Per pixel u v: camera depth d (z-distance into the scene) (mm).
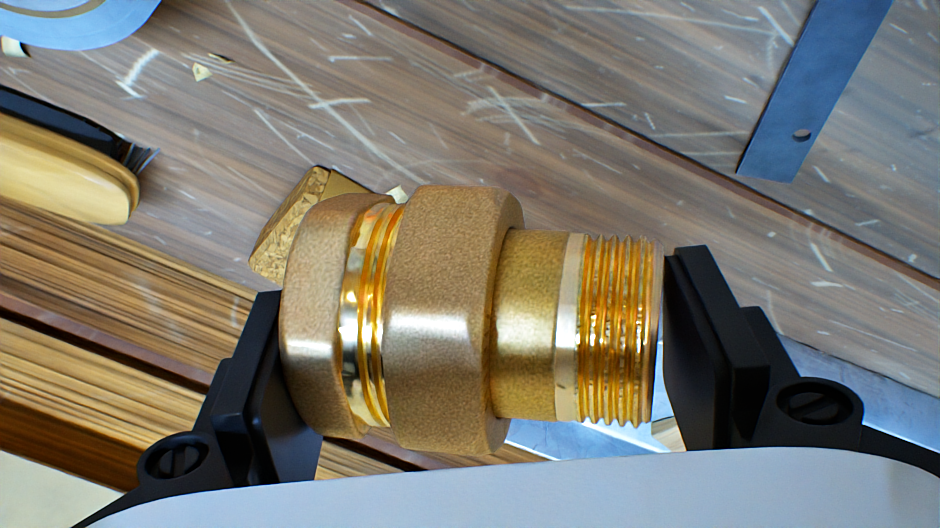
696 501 84
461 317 129
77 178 358
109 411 404
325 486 93
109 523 94
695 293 140
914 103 283
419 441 143
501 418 155
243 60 332
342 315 139
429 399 137
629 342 133
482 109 326
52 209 380
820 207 328
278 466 137
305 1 304
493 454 469
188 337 437
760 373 120
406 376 136
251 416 131
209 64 338
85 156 359
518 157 341
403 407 140
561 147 332
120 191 362
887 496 82
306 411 151
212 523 91
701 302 136
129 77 353
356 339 139
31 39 286
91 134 372
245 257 437
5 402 388
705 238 354
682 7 274
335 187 364
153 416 410
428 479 92
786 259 354
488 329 135
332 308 139
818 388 119
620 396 136
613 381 136
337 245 141
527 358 136
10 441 381
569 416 144
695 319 133
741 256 358
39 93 372
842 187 318
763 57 282
